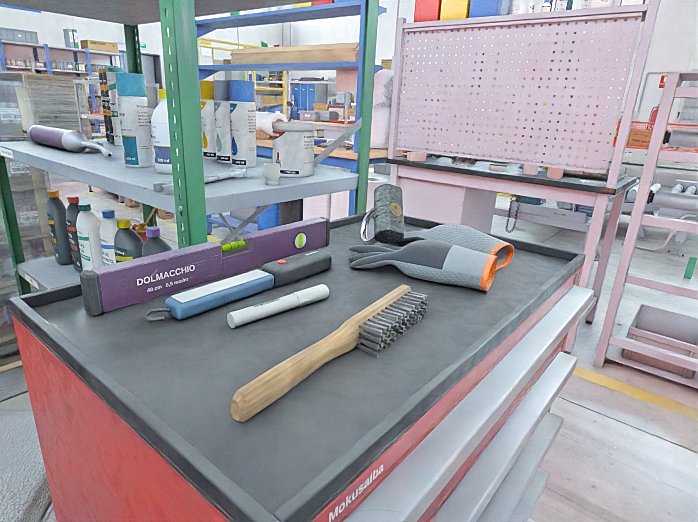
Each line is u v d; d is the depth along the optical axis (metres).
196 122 0.723
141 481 0.358
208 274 0.610
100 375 0.376
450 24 2.330
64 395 0.445
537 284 0.667
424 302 0.537
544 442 0.761
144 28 10.478
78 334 0.468
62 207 1.485
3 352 2.125
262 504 0.282
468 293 0.622
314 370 0.412
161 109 0.945
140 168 1.042
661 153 1.891
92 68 9.445
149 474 0.343
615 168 2.005
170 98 0.705
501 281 0.671
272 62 3.128
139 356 0.434
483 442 0.545
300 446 0.331
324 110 8.320
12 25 8.627
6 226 1.467
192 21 0.678
